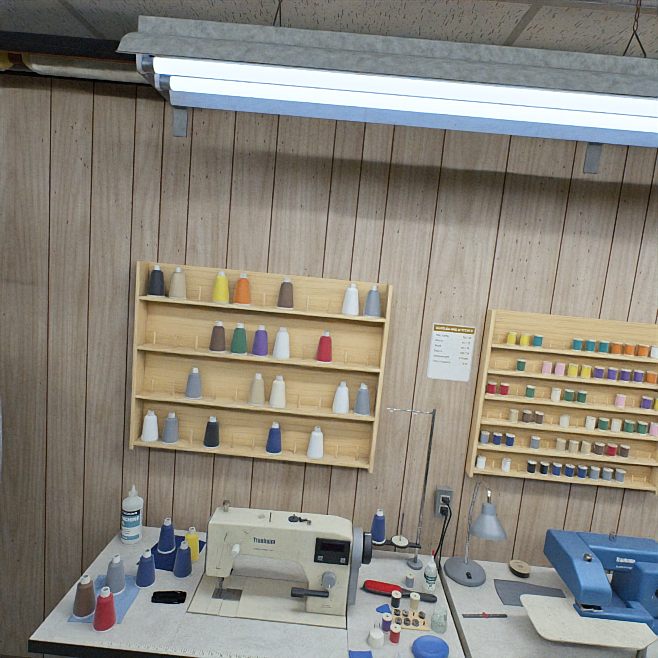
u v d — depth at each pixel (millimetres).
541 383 1679
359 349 1682
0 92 1613
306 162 1615
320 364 1616
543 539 1768
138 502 1653
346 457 1710
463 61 826
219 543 1383
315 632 1334
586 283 1641
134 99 1604
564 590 1620
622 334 1648
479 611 1479
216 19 1260
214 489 1779
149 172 1634
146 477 1780
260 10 1193
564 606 1398
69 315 1708
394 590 1508
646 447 1698
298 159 1614
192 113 1605
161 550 1618
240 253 1661
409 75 792
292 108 1042
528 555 1778
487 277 1648
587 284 1641
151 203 1647
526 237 1626
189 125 1610
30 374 1741
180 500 1789
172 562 1576
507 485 1744
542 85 789
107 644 1229
